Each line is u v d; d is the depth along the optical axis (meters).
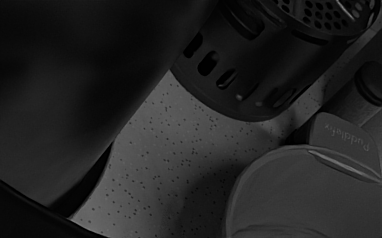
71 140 0.326
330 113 0.477
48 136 0.313
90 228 0.416
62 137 0.319
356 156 0.439
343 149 0.437
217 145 0.484
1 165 0.319
